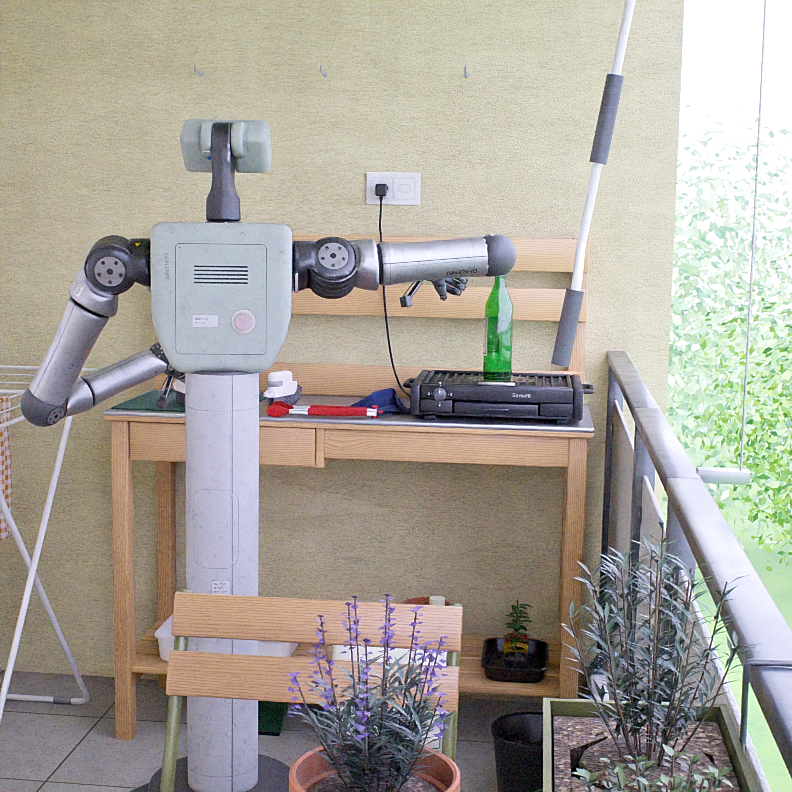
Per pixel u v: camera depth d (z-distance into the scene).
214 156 2.618
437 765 1.223
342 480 3.619
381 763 1.168
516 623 3.245
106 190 3.580
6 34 3.551
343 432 3.157
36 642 3.786
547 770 1.001
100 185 3.580
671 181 3.411
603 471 3.535
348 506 3.627
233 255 2.566
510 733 3.129
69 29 3.530
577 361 3.446
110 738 3.338
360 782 1.201
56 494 3.717
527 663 3.374
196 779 2.725
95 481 3.699
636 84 3.387
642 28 3.366
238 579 2.659
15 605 3.778
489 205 3.471
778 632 1.143
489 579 3.611
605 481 3.478
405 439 3.142
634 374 2.973
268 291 2.583
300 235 3.465
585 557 3.573
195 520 2.646
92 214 3.593
